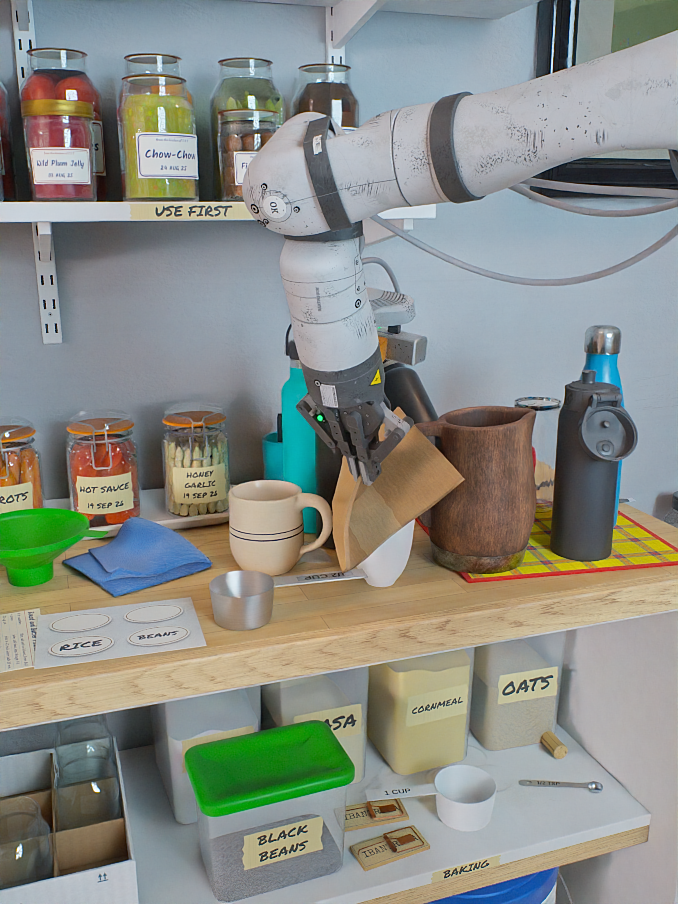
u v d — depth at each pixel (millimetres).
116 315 1192
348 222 647
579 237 1394
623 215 663
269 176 628
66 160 890
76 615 895
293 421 1089
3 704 759
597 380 1058
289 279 711
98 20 1095
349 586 968
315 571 1009
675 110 504
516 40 1278
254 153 958
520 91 562
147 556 1006
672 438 1557
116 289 1183
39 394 1185
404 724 1263
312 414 858
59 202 864
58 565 1032
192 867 1110
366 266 1290
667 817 1173
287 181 626
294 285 711
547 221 1369
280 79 1184
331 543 1064
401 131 598
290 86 1191
